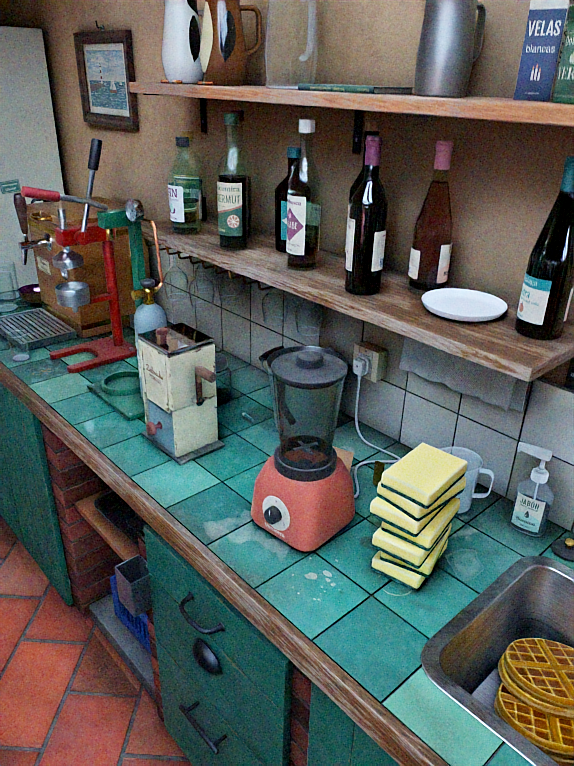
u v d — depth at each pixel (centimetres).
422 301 116.7
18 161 243.0
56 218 197.3
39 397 171.5
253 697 122.5
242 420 163.4
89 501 194.3
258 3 150.0
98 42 206.5
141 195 217.4
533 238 115.6
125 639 200.5
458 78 104.4
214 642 129.5
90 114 224.3
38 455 189.3
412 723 87.9
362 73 133.4
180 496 133.4
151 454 147.8
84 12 210.5
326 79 141.2
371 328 150.8
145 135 204.3
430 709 89.9
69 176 256.3
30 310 225.7
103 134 225.0
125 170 220.7
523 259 118.3
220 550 118.7
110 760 171.2
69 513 194.1
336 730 101.7
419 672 95.4
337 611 105.9
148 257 216.0
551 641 118.0
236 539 121.6
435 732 86.7
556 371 119.9
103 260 204.9
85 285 187.5
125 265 211.0
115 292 192.9
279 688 112.8
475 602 108.2
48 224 203.6
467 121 118.7
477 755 83.9
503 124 113.6
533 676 107.2
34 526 220.5
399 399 150.7
